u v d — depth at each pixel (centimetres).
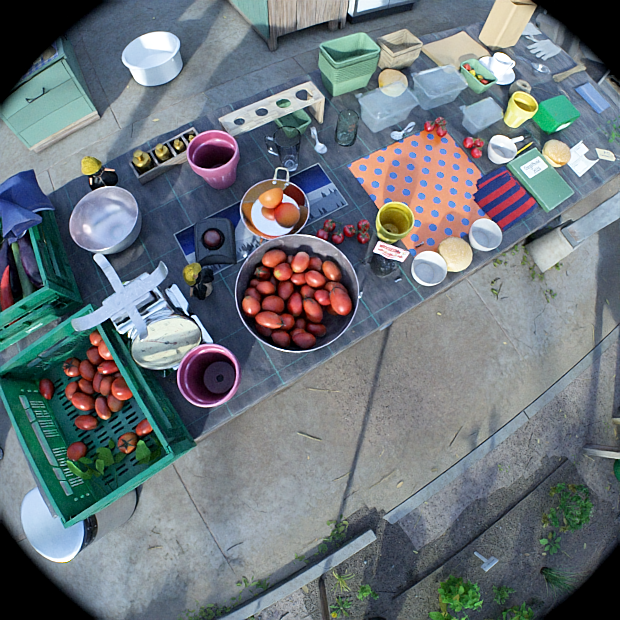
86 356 83.0
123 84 203.3
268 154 102.6
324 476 152.4
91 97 189.8
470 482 154.7
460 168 105.4
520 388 167.5
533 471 157.2
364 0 209.0
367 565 142.6
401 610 136.6
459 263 91.6
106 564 135.7
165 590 135.0
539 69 120.8
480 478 155.3
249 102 107.5
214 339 87.6
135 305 67.1
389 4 221.3
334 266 84.9
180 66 204.8
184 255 92.7
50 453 69.7
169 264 91.9
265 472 151.4
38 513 100.0
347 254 95.6
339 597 138.4
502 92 116.5
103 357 76.7
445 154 106.4
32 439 66.1
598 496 154.8
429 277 94.9
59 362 81.2
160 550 139.6
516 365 170.4
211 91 204.0
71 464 70.4
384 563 143.3
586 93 119.9
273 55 215.0
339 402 160.9
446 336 172.2
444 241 93.1
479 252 98.3
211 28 220.4
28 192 79.1
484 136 109.9
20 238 78.3
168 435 69.9
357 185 101.5
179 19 222.5
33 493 102.1
